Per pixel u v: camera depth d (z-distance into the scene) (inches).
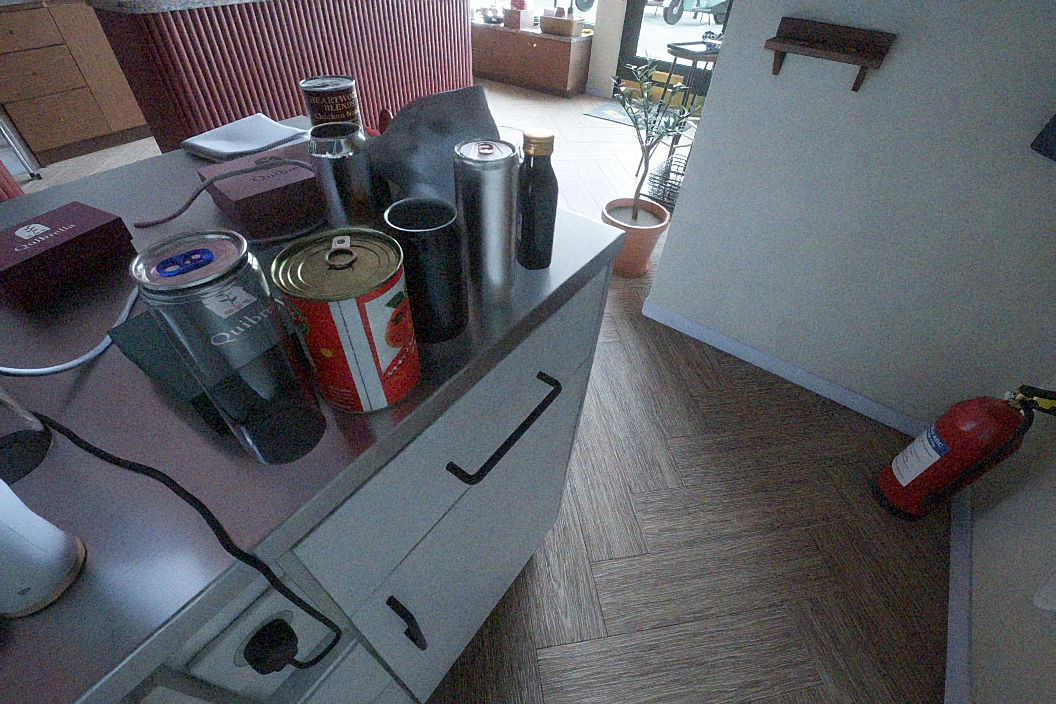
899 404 56.92
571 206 101.25
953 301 47.39
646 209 81.23
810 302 56.92
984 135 39.04
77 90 106.07
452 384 15.10
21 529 8.76
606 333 70.25
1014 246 41.84
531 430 24.39
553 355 21.98
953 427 41.92
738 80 48.48
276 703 16.26
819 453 55.39
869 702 36.82
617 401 60.32
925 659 39.21
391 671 25.52
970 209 42.45
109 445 12.54
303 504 11.59
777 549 46.42
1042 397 37.28
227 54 81.19
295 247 12.34
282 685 16.67
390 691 24.61
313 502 11.79
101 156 113.60
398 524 16.39
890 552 46.45
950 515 49.71
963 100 38.67
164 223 21.61
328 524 12.78
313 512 11.97
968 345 48.69
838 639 40.35
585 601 42.20
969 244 43.95
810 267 54.63
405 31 108.70
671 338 70.02
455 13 118.15
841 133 45.53
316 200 22.52
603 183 111.10
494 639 39.61
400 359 13.25
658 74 155.60
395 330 12.46
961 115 39.28
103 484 11.67
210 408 12.15
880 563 45.58
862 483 52.46
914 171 43.57
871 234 48.80
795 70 44.97
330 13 92.66
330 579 14.18
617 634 40.26
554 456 31.28
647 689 37.27
